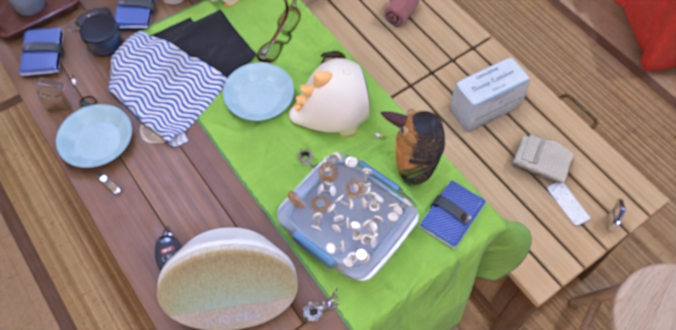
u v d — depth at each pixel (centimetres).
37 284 168.0
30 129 192.1
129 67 109.6
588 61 207.8
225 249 76.8
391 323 93.4
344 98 98.4
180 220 97.8
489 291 147.6
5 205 179.3
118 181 101.1
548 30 214.3
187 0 120.4
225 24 115.7
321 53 114.2
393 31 156.7
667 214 180.7
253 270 79.9
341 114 99.5
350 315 90.7
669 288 125.0
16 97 197.8
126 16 115.7
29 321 163.2
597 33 213.8
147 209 98.7
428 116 89.6
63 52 113.8
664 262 173.4
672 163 189.0
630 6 213.5
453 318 107.5
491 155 139.3
